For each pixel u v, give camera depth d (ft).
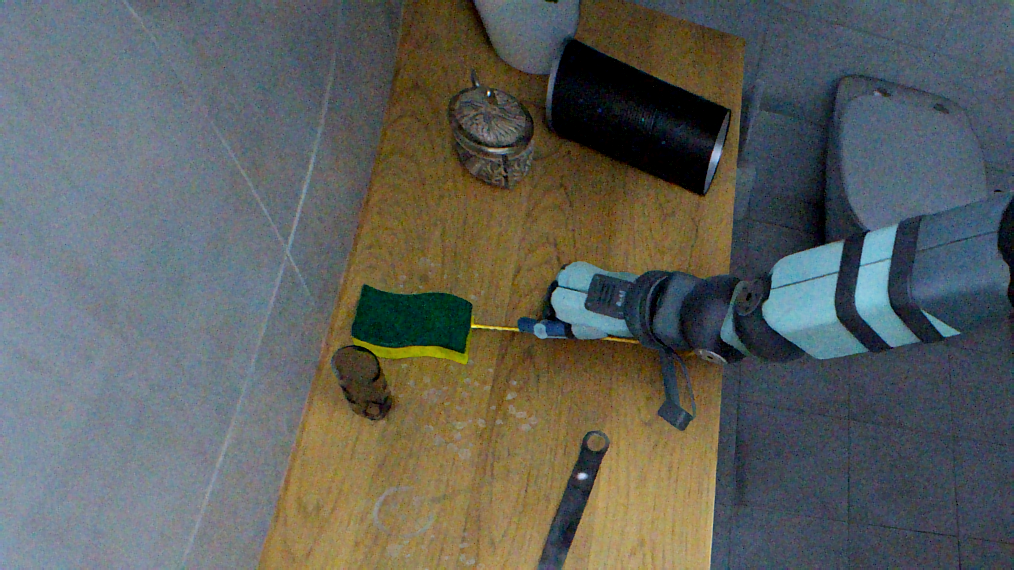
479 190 3.000
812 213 7.347
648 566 2.640
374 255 2.791
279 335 2.315
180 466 1.897
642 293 2.129
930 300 1.579
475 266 2.880
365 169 2.862
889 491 6.483
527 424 2.712
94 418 1.636
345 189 2.697
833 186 5.810
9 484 1.496
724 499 6.070
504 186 3.024
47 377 1.542
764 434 6.371
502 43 3.135
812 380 6.681
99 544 1.682
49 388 1.546
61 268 1.570
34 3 1.614
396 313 2.628
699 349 2.076
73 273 1.590
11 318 1.489
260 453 2.279
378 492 2.501
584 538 2.619
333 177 2.595
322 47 2.519
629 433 2.799
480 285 2.857
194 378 1.917
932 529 6.457
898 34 5.890
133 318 1.717
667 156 3.035
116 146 1.702
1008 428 7.036
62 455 1.578
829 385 6.708
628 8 3.537
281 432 2.399
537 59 3.180
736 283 2.035
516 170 2.923
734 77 3.562
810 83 6.264
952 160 5.834
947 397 6.986
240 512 2.203
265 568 2.338
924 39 5.920
